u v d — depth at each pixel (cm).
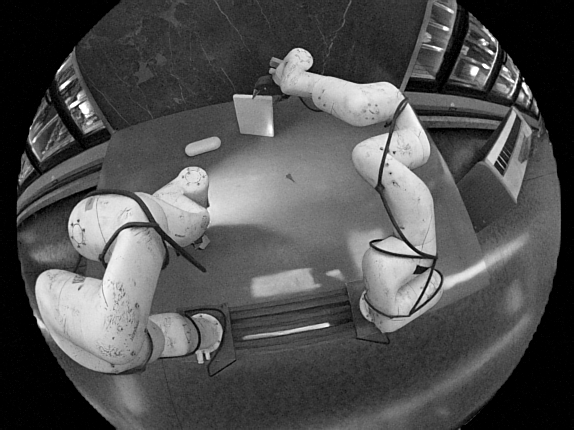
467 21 90.9
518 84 148.2
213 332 64.2
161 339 35.3
